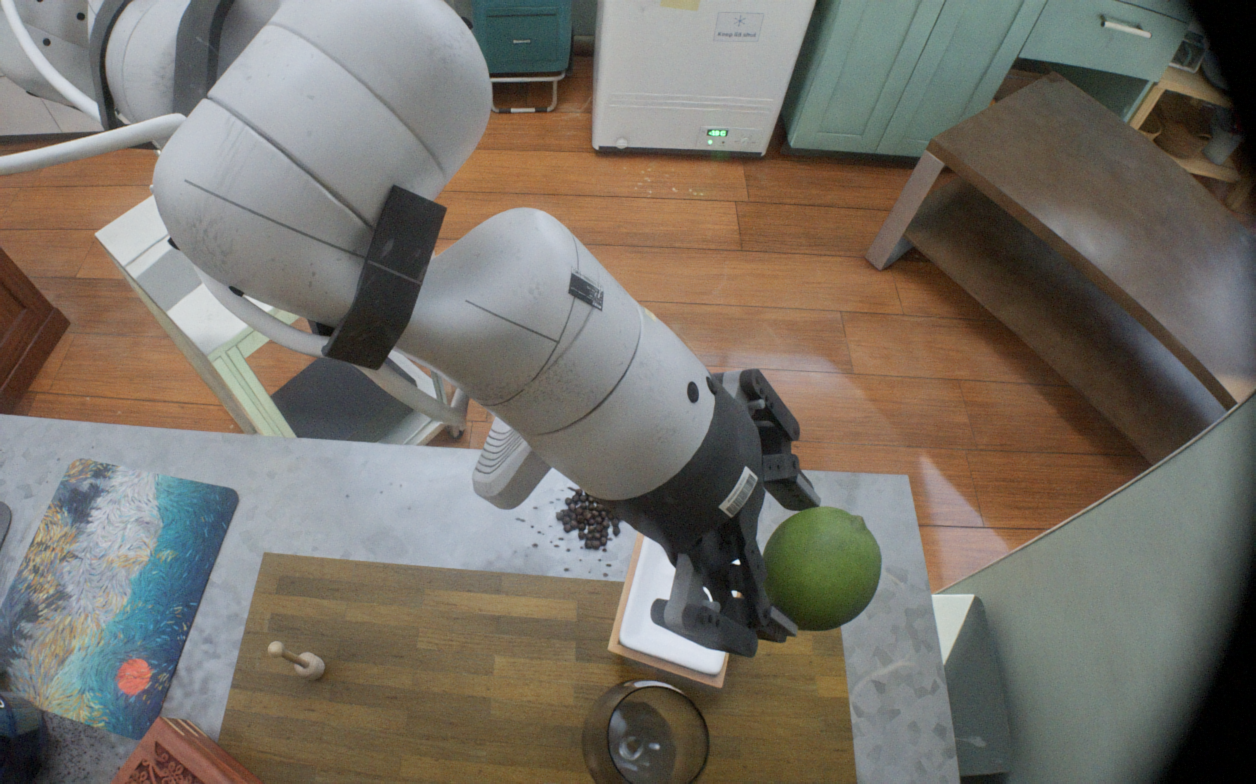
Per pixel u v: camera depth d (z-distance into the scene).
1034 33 1.603
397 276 0.189
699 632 0.288
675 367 0.251
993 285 1.630
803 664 0.577
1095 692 0.755
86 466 0.710
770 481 0.376
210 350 0.865
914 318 1.781
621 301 0.239
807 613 0.343
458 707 0.572
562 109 2.302
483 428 1.659
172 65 0.219
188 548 0.658
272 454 0.712
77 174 2.253
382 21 0.170
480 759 0.550
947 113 1.863
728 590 0.342
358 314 0.188
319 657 0.599
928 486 1.526
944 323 1.768
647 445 0.248
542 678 0.582
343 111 0.171
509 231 0.227
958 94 1.805
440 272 0.228
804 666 0.576
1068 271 1.646
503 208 2.060
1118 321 1.556
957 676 0.945
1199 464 0.635
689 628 0.290
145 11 0.229
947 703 0.551
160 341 1.845
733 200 2.039
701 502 0.272
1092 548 0.802
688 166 2.126
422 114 0.179
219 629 0.616
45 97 0.371
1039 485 1.508
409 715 0.570
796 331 1.774
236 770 0.522
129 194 2.178
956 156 1.487
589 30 2.387
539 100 2.334
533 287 0.213
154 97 0.223
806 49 1.900
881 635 0.587
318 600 0.626
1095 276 1.312
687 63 1.840
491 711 0.570
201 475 0.702
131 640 0.610
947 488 1.520
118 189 2.195
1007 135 1.525
